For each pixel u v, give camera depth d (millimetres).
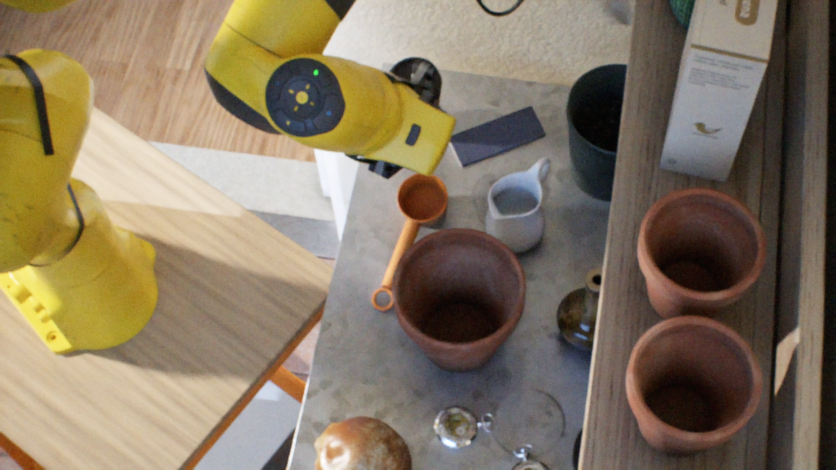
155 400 1484
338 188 2165
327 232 2412
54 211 1226
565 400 1344
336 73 1045
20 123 1200
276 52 1091
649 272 862
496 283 1328
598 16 1489
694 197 890
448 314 1382
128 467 1445
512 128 1494
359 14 1556
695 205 900
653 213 878
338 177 2131
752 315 935
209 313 1537
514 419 1334
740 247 895
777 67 1040
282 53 1093
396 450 1267
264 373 1512
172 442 1460
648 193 982
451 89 1527
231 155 2494
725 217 897
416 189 1445
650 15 1063
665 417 891
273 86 1048
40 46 2619
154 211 1602
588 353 1369
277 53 1092
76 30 2639
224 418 1481
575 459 1248
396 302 1254
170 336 1522
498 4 1498
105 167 1632
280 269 1566
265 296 1549
